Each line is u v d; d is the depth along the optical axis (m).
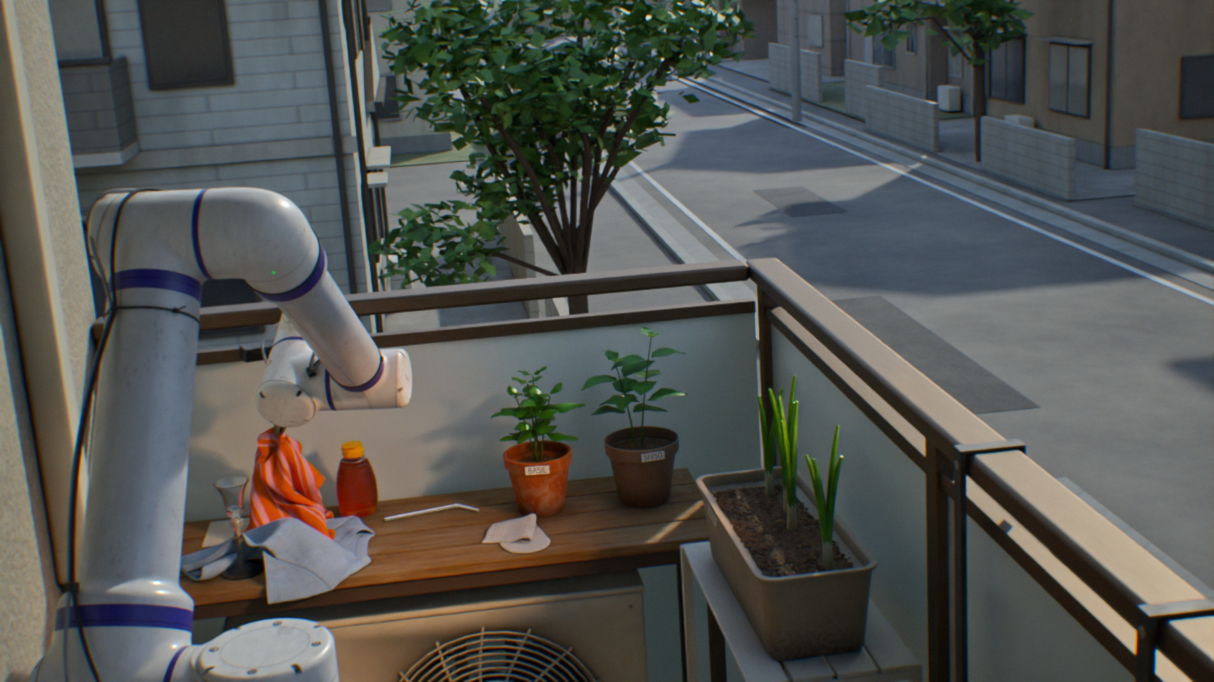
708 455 3.005
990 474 1.720
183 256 1.874
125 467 1.772
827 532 2.073
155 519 1.767
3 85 2.174
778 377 2.869
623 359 2.762
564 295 2.854
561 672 2.776
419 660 2.649
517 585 2.711
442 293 2.822
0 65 2.167
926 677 2.126
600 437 2.964
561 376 2.923
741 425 2.999
